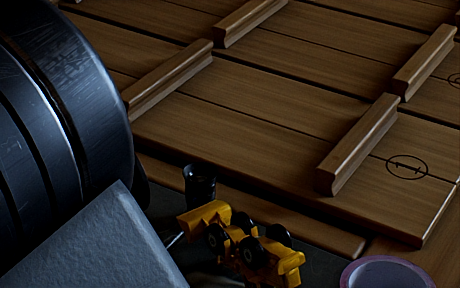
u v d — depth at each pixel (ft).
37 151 0.738
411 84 3.971
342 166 3.312
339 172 3.292
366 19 4.720
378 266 2.846
